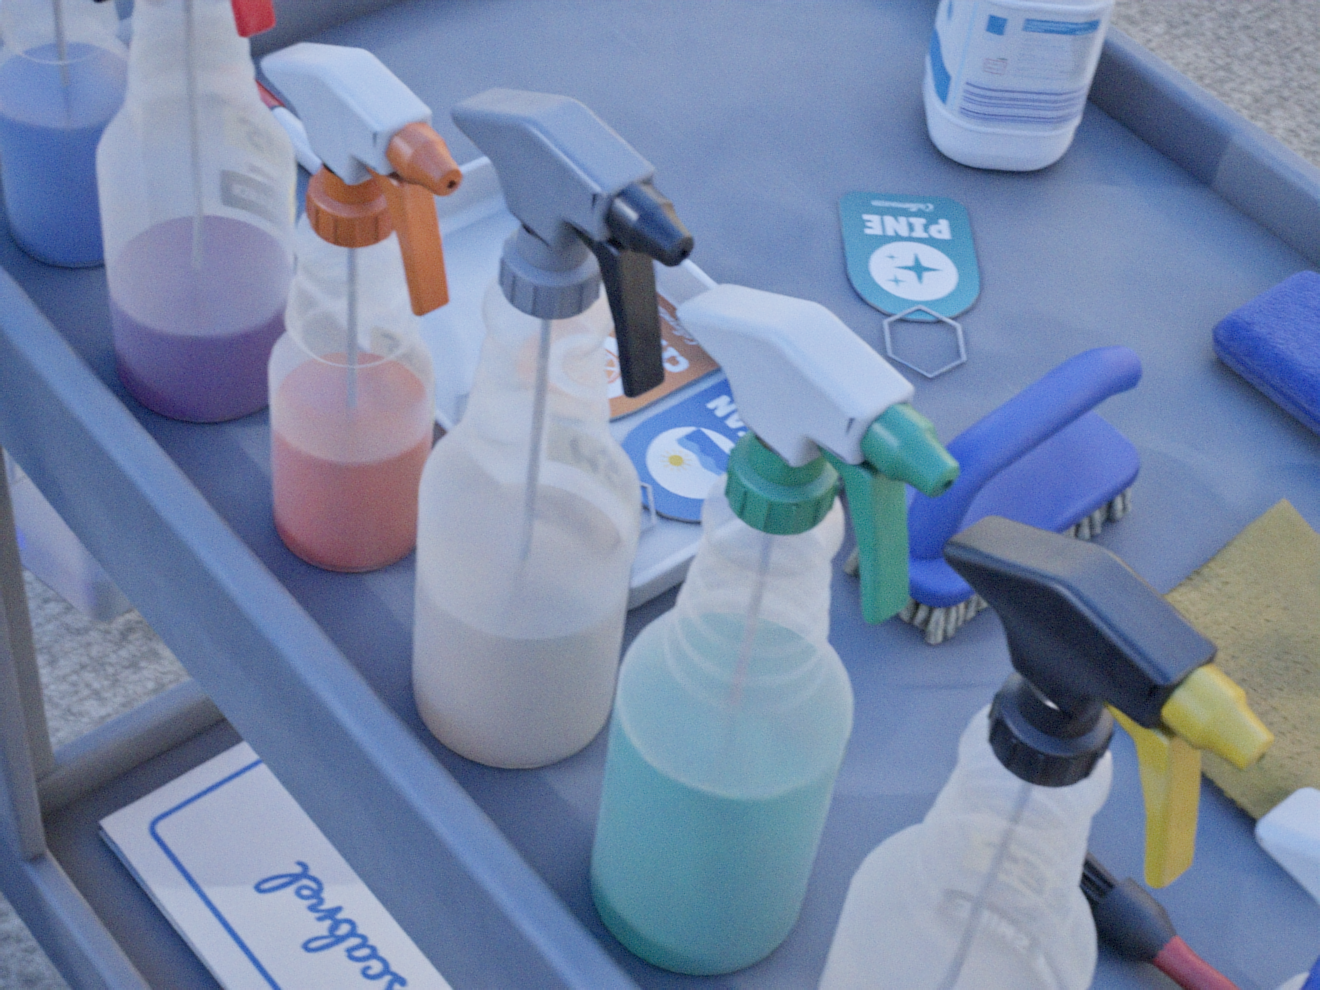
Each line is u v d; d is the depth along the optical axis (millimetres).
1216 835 940
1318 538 1040
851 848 917
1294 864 584
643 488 1033
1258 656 993
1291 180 1197
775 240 1173
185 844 1547
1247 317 1125
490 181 1155
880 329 1134
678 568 983
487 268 1130
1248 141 1212
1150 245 1203
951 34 1180
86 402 988
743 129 1235
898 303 1145
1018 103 1188
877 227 1185
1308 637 1004
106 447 975
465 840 853
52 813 1562
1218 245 1209
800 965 876
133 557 1007
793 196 1199
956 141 1213
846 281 1157
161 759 1603
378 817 900
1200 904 915
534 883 843
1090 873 892
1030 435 971
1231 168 1225
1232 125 1219
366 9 1269
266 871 1539
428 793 865
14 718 1378
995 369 1123
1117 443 1042
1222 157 1227
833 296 1148
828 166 1220
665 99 1246
